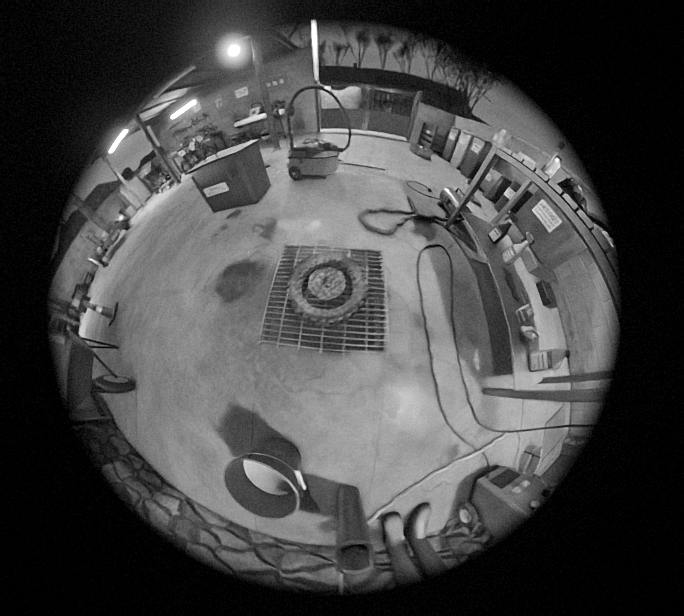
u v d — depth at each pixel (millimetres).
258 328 697
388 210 993
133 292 813
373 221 972
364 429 529
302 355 652
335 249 867
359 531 168
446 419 507
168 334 670
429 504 306
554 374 464
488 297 756
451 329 685
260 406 562
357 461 469
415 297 753
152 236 1162
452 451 440
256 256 863
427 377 602
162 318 710
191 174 674
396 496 365
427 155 1864
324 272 717
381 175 1323
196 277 825
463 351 637
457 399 548
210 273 830
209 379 592
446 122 1725
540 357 322
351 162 1483
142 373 547
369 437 514
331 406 571
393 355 648
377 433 519
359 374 622
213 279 811
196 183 767
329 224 955
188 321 706
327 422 544
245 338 678
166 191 2103
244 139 2506
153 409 468
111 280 947
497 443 397
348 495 350
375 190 1160
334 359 646
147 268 919
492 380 559
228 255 880
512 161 246
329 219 976
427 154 1844
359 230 932
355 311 647
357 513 250
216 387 580
